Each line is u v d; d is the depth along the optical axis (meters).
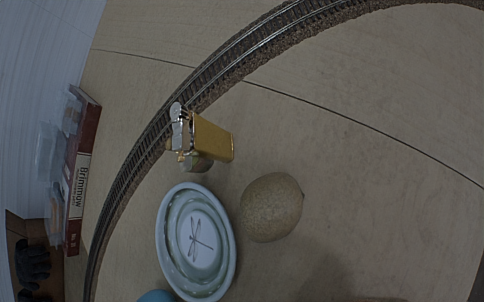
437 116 0.102
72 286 0.301
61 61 0.299
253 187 0.120
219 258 0.155
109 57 0.296
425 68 0.109
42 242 0.269
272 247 0.147
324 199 0.136
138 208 0.215
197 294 0.150
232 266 0.135
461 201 0.086
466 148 0.087
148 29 0.250
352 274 0.119
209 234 0.162
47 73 0.275
